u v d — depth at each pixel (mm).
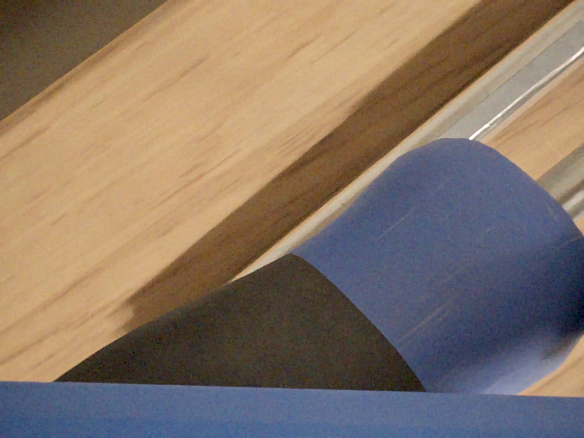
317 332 123
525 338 127
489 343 126
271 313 124
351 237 130
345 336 123
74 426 78
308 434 78
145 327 126
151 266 271
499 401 83
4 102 566
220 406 81
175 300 272
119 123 268
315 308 125
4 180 269
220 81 267
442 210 129
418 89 268
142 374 120
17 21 385
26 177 269
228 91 267
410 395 84
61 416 79
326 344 122
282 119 268
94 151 268
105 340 273
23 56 467
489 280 126
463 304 125
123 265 271
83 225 270
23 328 272
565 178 140
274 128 268
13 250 270
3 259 270
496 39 267
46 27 437
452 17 267
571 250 128
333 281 127
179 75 267
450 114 258
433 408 82
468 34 267
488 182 130
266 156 269
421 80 268
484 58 268
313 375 120
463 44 267
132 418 79
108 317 272
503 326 126
